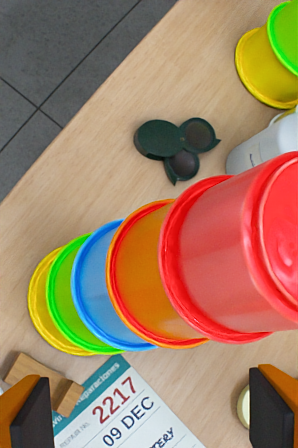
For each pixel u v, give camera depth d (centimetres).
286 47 55.3
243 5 65.2
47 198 53.2
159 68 59.7
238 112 61.8
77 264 38.4
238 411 54.8
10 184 129.4
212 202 23.5
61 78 138.2
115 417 51.3
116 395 51.7
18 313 50.4
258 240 20.0
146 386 52.8
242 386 56.0
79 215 53.9
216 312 24.0
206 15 63.1
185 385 54.1
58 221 53.2
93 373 51.4
